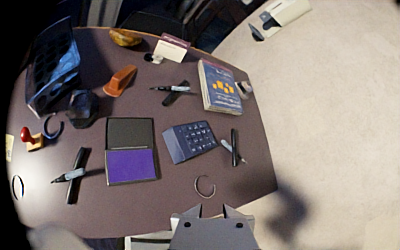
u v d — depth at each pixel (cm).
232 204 36.6
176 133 29.6
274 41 56.1
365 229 24.0
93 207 15.1
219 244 8.0
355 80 30.4
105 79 22.1
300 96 48.9
